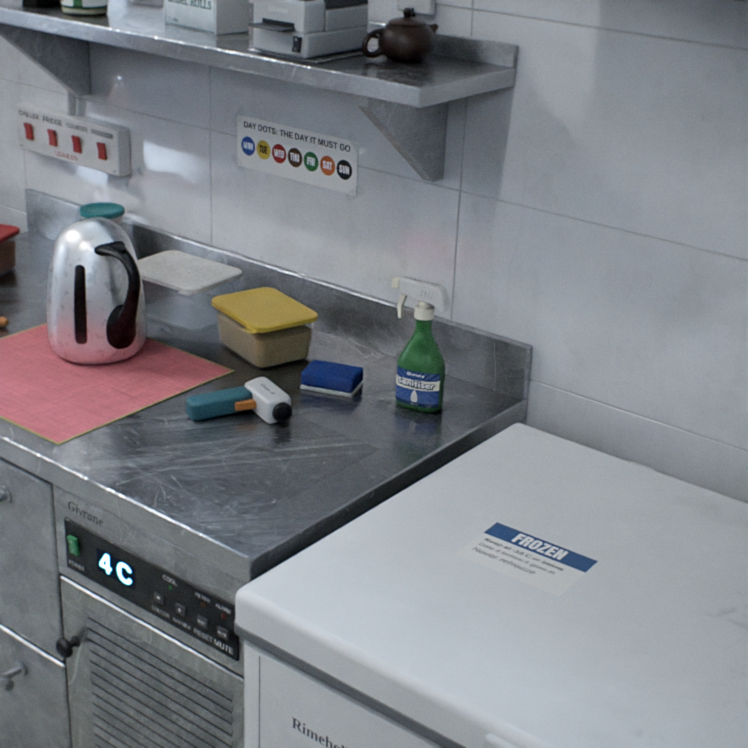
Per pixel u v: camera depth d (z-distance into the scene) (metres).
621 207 1.994
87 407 2.104
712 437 2.014
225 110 2.467
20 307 2.508
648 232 1.978
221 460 1.956
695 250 1.937
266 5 2.008
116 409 2.101
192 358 2.309
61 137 2.747
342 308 2.403
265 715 1.663
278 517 1.806
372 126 2.254
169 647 1.889
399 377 2.138
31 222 2.932
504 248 2.155
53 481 1.943
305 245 2.441
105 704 2.049
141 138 2.641
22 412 2.077
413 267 2.291
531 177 2.080
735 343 1.941
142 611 1.905
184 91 2.521
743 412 1.968
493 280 2.190
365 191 2.308
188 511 1.811
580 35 1.950
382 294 2.356
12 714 2.256
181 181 2.605
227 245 2.576
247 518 1.800
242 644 1.775
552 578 1.671
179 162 2.591
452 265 2.235
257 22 2.030
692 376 2.004
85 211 2.626
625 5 1.890
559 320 2.129
